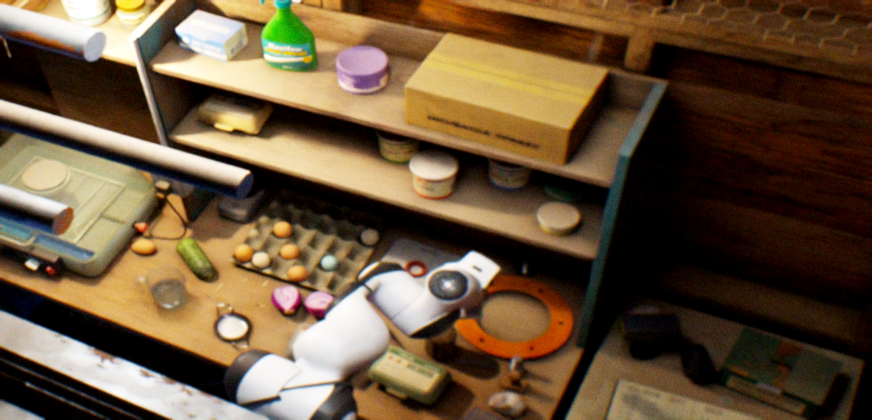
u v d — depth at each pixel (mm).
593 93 2033
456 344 2573
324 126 2619
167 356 3280
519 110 2028
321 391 1777
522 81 2083
